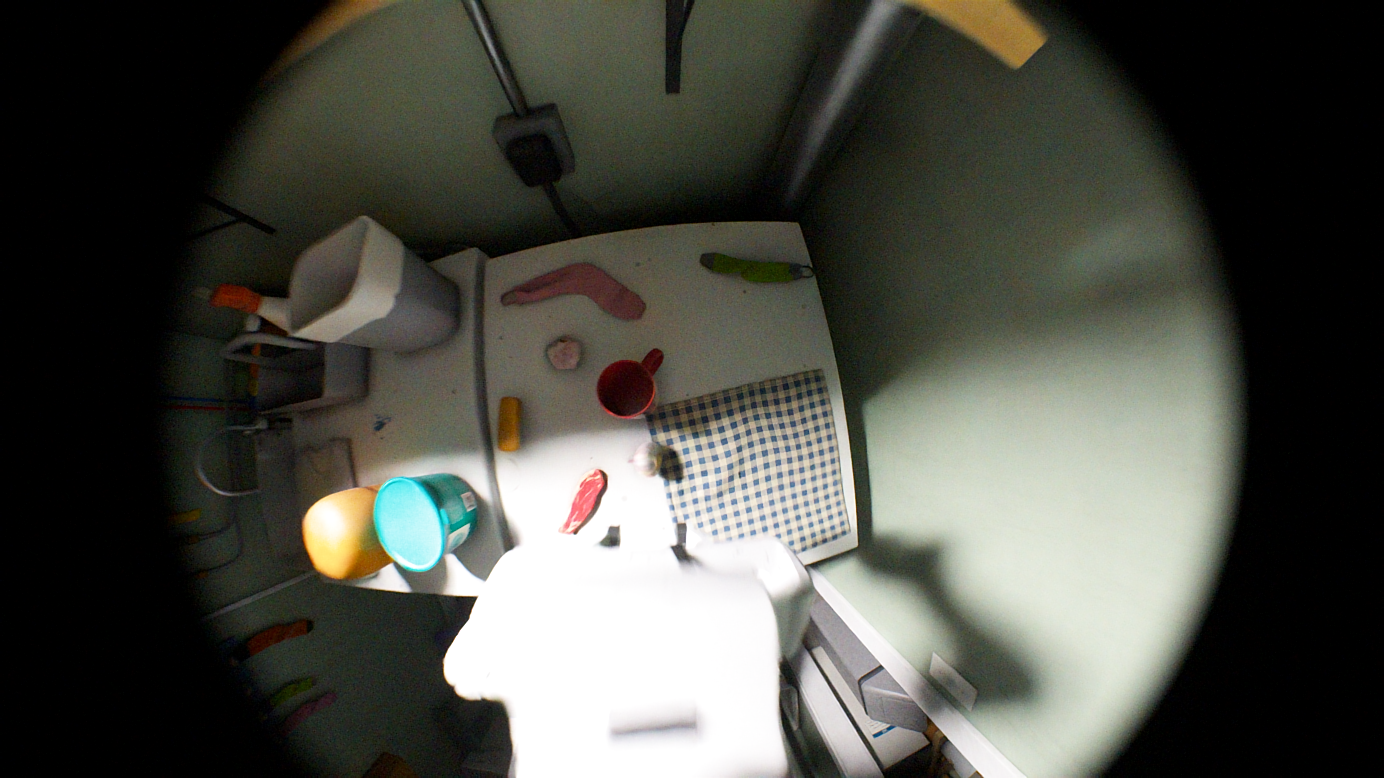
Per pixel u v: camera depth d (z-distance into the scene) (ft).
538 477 1.350
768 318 1.540
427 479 1.043
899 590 1.557
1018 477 0.792
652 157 1.417
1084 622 0.422
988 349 0.890
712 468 1.447
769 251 1.569
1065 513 0.581
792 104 1.093
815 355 1.560
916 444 1.413
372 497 0.968
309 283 0.661
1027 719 0.483
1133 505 0.349
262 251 0.685
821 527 1.502
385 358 1.241
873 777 1.714
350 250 0.741
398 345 1.107
